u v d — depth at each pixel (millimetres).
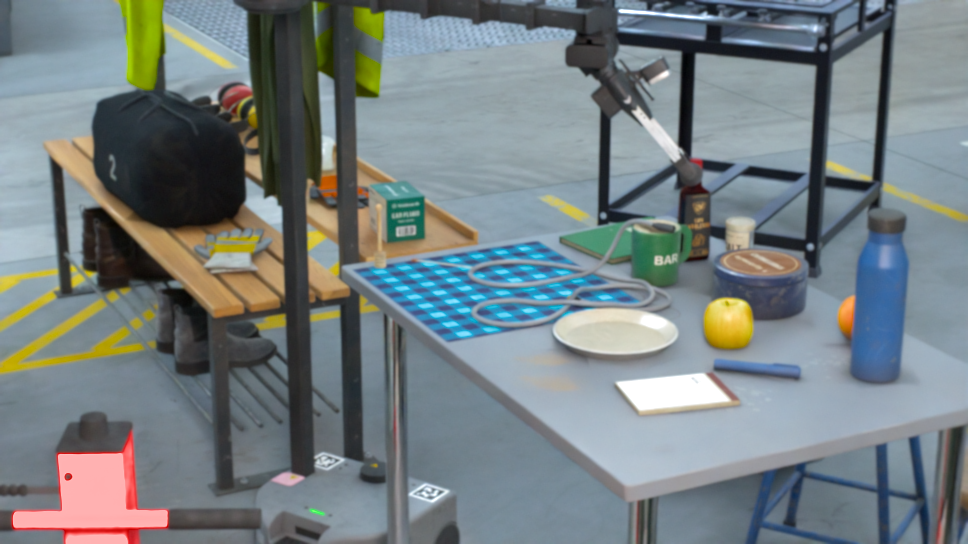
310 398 3548
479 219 5753
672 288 2931
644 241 2908
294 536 3444
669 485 2265
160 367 4558
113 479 1725
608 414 2445
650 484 2251
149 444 4113
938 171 6292
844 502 3835
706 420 2426
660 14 5093
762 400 2491
